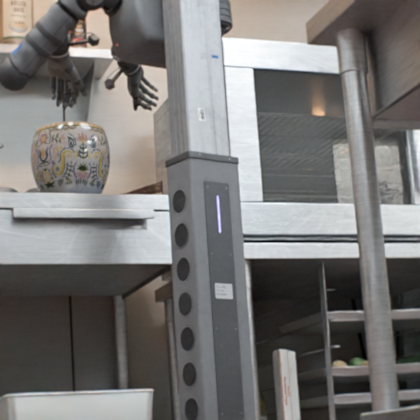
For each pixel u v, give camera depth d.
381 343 1.604
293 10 3.951
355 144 1.677
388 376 1.594
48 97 3.567
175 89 2.421
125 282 3.073
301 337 3.660
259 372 3.582
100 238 2.724
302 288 3.340
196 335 2.259
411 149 3.044
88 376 3.394
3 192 2.667
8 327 3.349
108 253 2.722
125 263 2.730
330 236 2.926
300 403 3.060
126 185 3.583
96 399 2.709
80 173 2.788
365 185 1.658
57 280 2.969
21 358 3.340
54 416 2.667
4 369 3.315
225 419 2.237
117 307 3.399
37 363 3.353
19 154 3.490
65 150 2.782
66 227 2.702
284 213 2.868
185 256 2.313
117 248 2.732
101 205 2.741
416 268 3.108
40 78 3.573
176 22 2.441
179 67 2.415
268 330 3.627
